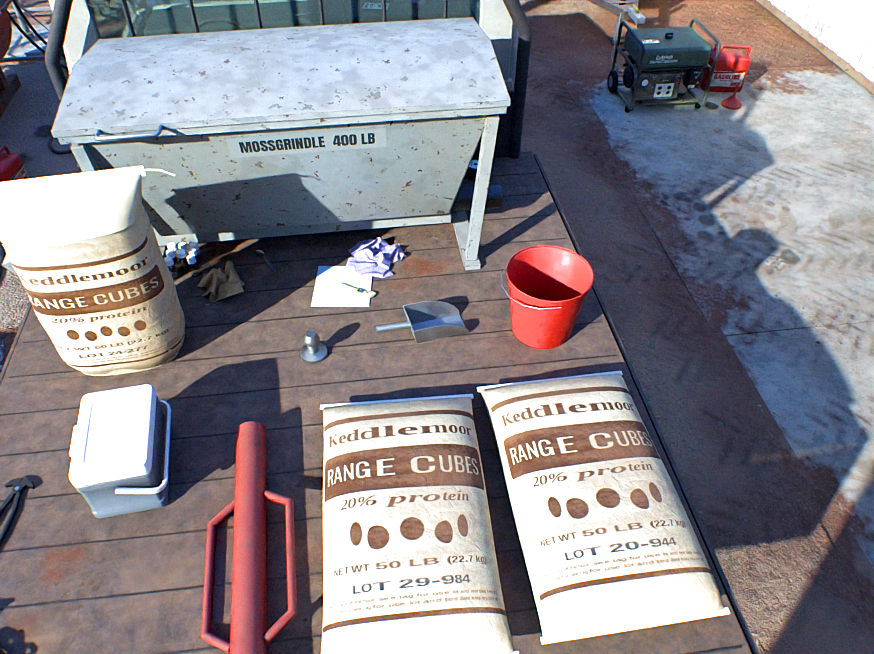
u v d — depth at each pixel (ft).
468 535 5.580
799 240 14.232
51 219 6.086
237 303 8.201
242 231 8.670
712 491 10.040
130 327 6.918
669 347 12.071
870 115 18.016
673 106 18.311
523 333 7.577
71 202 6.113
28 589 5.724
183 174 7.405
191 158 7.230
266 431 6.880
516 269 7.622
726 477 10.204
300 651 5.378
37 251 6.138
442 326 7.563
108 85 7.049
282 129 7.058
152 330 7.053
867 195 15.393
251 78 7.147
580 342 7.732
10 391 7.249
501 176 10.105
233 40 7.903
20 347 7.703
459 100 6.965
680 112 18.079
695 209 15.003
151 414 6.205
